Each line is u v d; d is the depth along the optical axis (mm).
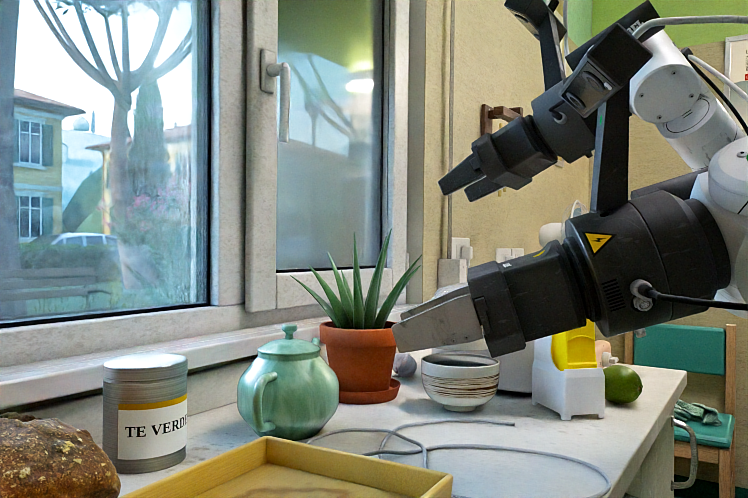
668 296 347
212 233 1021
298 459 665
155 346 879
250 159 1051
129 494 532
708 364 2627
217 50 1013
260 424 713
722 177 388
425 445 770
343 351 967
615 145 420
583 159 2870
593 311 416
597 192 425
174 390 690
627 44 369
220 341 927
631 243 395
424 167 1528
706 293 393
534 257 439
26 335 753
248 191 1053
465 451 749
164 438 680
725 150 403
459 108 1698
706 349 2630
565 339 898
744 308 347
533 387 966
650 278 391
